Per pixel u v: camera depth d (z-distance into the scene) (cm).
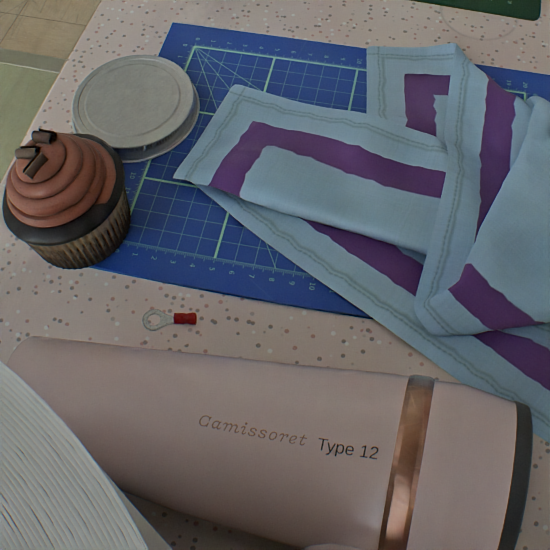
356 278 39.4
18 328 37.1
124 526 13.8
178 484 27.8
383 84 47.8
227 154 43.3
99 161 37.8
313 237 40.8
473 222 40.2
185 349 37.0
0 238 40.4
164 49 49.3
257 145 44.0
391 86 47.7
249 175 42.1
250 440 27.5
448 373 36.6
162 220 41.3
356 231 40.6
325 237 40.8
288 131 45.0
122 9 52.0
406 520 25.8
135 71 46.6
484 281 37.1
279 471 26.9
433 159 43.0
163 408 28.6
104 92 45.5
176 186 42.7
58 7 175.4
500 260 38.1
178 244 40.4
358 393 28.7
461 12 52.7
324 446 27.1
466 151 43.9
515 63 49.9
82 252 37.8
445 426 27.3
